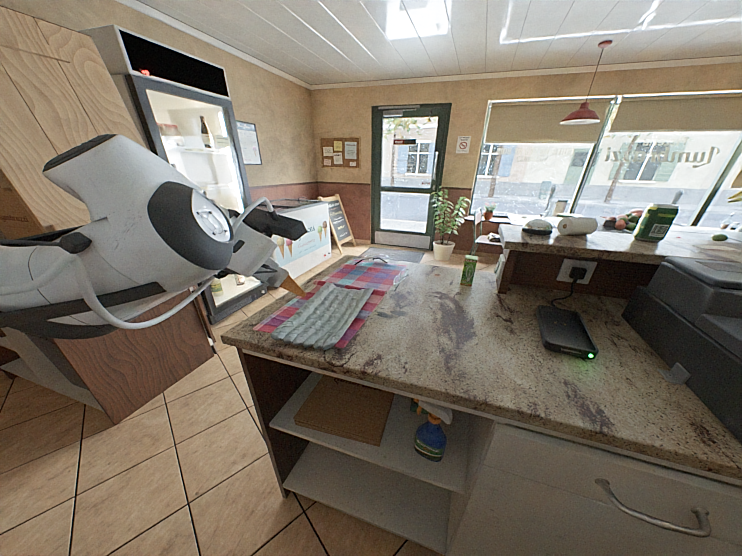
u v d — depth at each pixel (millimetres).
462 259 3681
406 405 879
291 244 2652
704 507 409
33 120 922
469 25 1923
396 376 490
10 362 1494
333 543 891
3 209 1038
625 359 549
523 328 647
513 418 436
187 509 969
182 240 218
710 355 445
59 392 1320
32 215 924
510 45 2218
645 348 585
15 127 886
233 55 2430
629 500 450
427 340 594
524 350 569
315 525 934
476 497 585
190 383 1518
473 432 708
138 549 866
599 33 1990
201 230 231
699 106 2534
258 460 1134
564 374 505
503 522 595
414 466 700
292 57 2581
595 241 740
